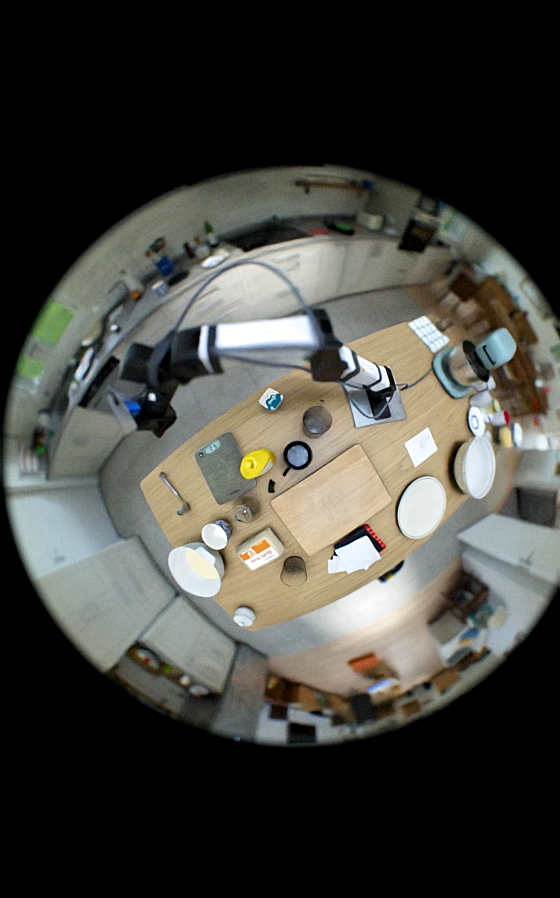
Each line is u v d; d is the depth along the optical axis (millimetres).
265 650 1389
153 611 923
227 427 579
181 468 574
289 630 1409
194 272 621
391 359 588
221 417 580
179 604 1200
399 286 1573
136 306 617
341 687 1311
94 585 547
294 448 571
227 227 531
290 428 578
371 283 1352
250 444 577
